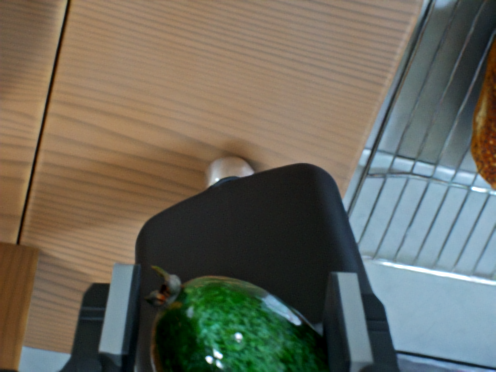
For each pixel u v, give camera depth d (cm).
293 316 25.0
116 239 47.0
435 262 57.2
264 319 24.2
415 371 63.7
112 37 41.4
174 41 41.7
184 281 37.9
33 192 45.3
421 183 56.2
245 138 44.5
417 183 56.2
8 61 41.6
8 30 40.9
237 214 40.0
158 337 24.9
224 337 23.9
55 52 41.6
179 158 44.9
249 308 24.4
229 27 41.5
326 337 25.3
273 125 44.3
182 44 41.8
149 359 35.3
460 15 50.7
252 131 44.4
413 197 56.7
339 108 44.1
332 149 45.2
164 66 42.3
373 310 24.4
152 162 44.9
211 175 43.8
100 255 47.5
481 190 56.4
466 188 56.2
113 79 42.4
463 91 53.2
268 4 41.1
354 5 41.4
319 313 33.8
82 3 40.5
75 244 47.0
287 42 42.1
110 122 43.6
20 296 43.5
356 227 57.6
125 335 22.4
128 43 41.6
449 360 64.0
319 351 24.6
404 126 54.1
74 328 49.8
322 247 36.8
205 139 44.4
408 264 57.4
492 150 49.2
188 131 44.1
